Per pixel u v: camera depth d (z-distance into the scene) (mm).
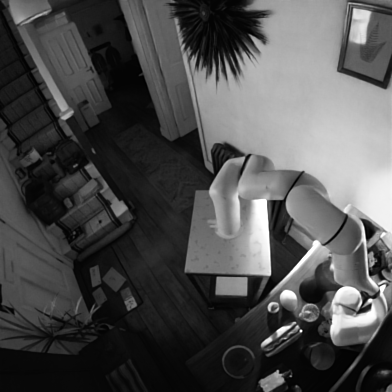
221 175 702
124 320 1693
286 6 728
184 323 1607
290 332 607
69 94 3739
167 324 1622
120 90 5033
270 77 1093
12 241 1321
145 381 1005
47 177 2131
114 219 2170
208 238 918
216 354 647
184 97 2749
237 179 696
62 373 612
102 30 4395
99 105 4232
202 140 2274
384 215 936
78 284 1967
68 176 2114
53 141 2155
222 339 677
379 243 669
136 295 1817
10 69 1988
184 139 3097
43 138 2046
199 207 1027
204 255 873
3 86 2047
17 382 417
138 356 1228
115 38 4732
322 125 1005
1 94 1943
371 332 362
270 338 617
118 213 2195
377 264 623
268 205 1668
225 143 1967
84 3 3734
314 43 755
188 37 1205
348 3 513
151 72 2291
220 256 857
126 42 4967
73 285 1852
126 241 2203
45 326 894
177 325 1605
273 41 916
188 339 1521
